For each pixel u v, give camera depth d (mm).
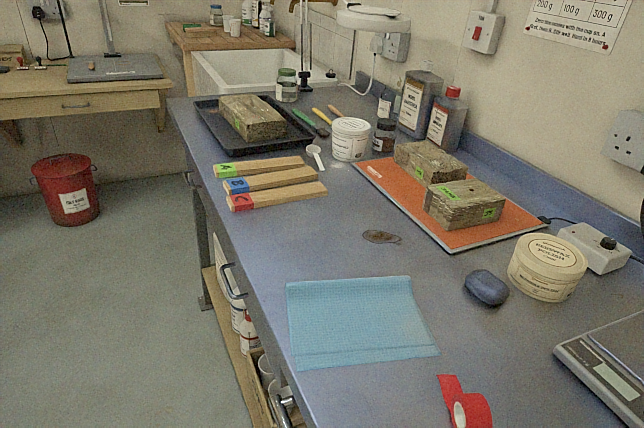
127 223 2265
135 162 2617
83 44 2181
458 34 1122
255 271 684
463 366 555
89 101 1846
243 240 751
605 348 563
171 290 1868
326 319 605
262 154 1052
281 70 1354
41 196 2427
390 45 1337
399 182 961
